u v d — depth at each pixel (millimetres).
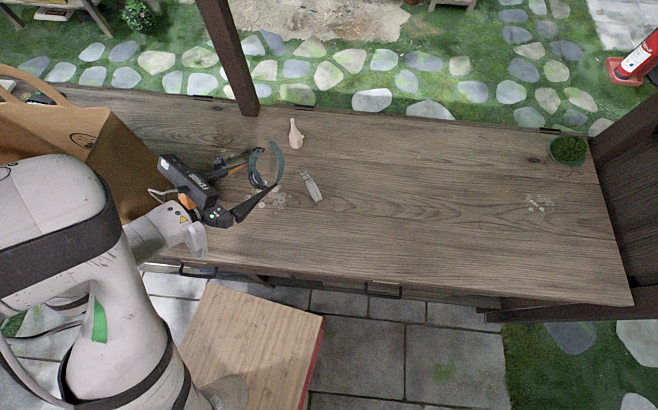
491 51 2301
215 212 561
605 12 2525
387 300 1540
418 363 1426
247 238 799
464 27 2403
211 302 795
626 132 844
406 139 940
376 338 1466
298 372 734
